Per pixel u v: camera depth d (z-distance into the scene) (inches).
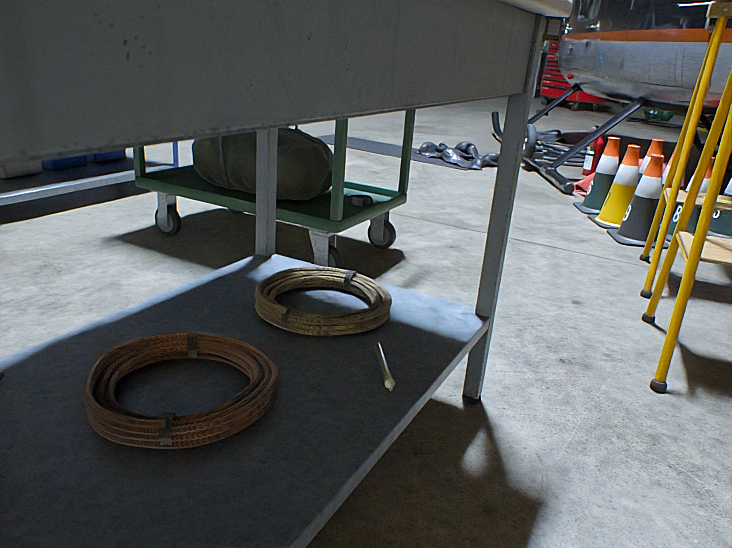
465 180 158.46
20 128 12.46
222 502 30.75
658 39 146.09
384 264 93.39
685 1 136.08
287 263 63.78
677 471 51.01
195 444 34.43
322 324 48.17
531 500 46.32
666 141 275.14
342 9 22.04
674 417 58.83
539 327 75.99
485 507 45.23
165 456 33.71
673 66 140.52
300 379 42.36
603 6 180.77
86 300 73.40
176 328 48.12
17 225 97.53
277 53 19.31
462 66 34.33
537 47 46.72
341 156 76.34
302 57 20.55
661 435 55.80
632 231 114.06
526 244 108.93
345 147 76.64
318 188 91.70
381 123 258.26
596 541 42.88
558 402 59.79
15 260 83.62
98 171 116.48
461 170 171.21
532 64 46.79
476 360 56.60
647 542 43.17
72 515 29.20
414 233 110.08
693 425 57.77
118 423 33.89
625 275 97.11
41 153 13.02
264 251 65.06
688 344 74.63
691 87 136.09
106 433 34.54
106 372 38.67
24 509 29.33
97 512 29.50
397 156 183.46
